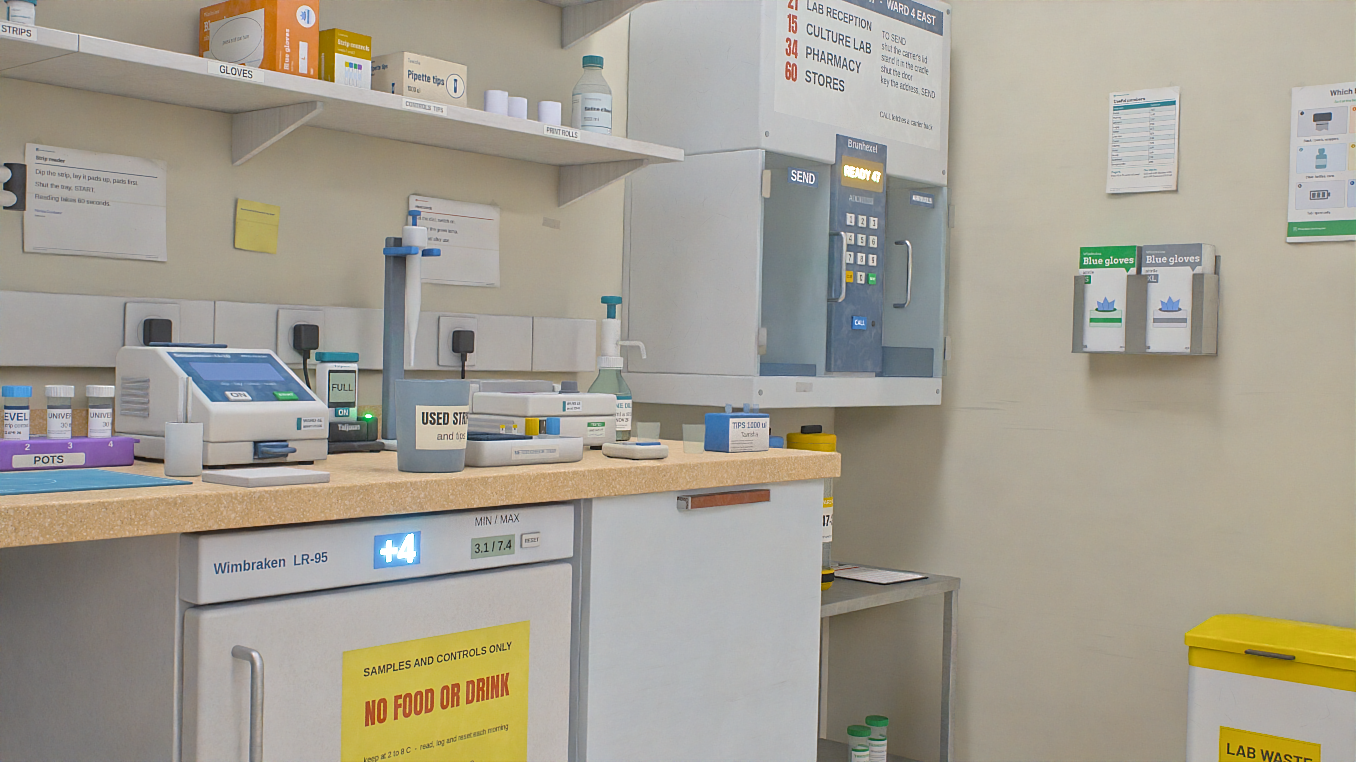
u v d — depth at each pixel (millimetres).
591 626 2007
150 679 1617
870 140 2951
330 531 1679
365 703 1720
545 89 2723
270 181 2277
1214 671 2546
